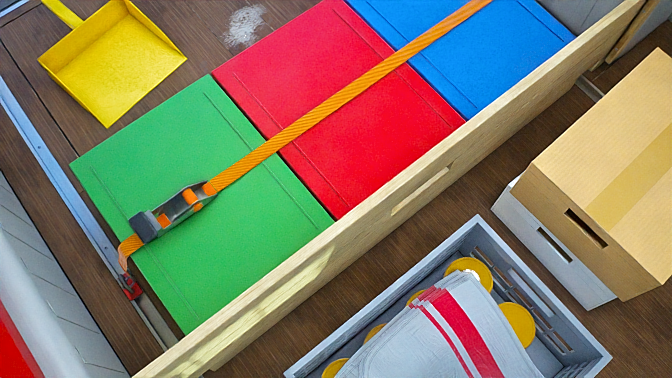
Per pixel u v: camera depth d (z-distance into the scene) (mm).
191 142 1018
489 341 888
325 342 863
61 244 1092
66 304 934
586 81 1244
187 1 1315
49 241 1094
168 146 1014
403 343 883
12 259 848
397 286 897
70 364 787
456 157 983
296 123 1029
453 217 1121
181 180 990
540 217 976
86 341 896
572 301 1060
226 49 1265
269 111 1043
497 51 1098
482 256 1014
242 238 952
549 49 1102
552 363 1003
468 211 1126
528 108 1081
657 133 914
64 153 1166
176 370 822
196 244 947
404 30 1114
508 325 883
